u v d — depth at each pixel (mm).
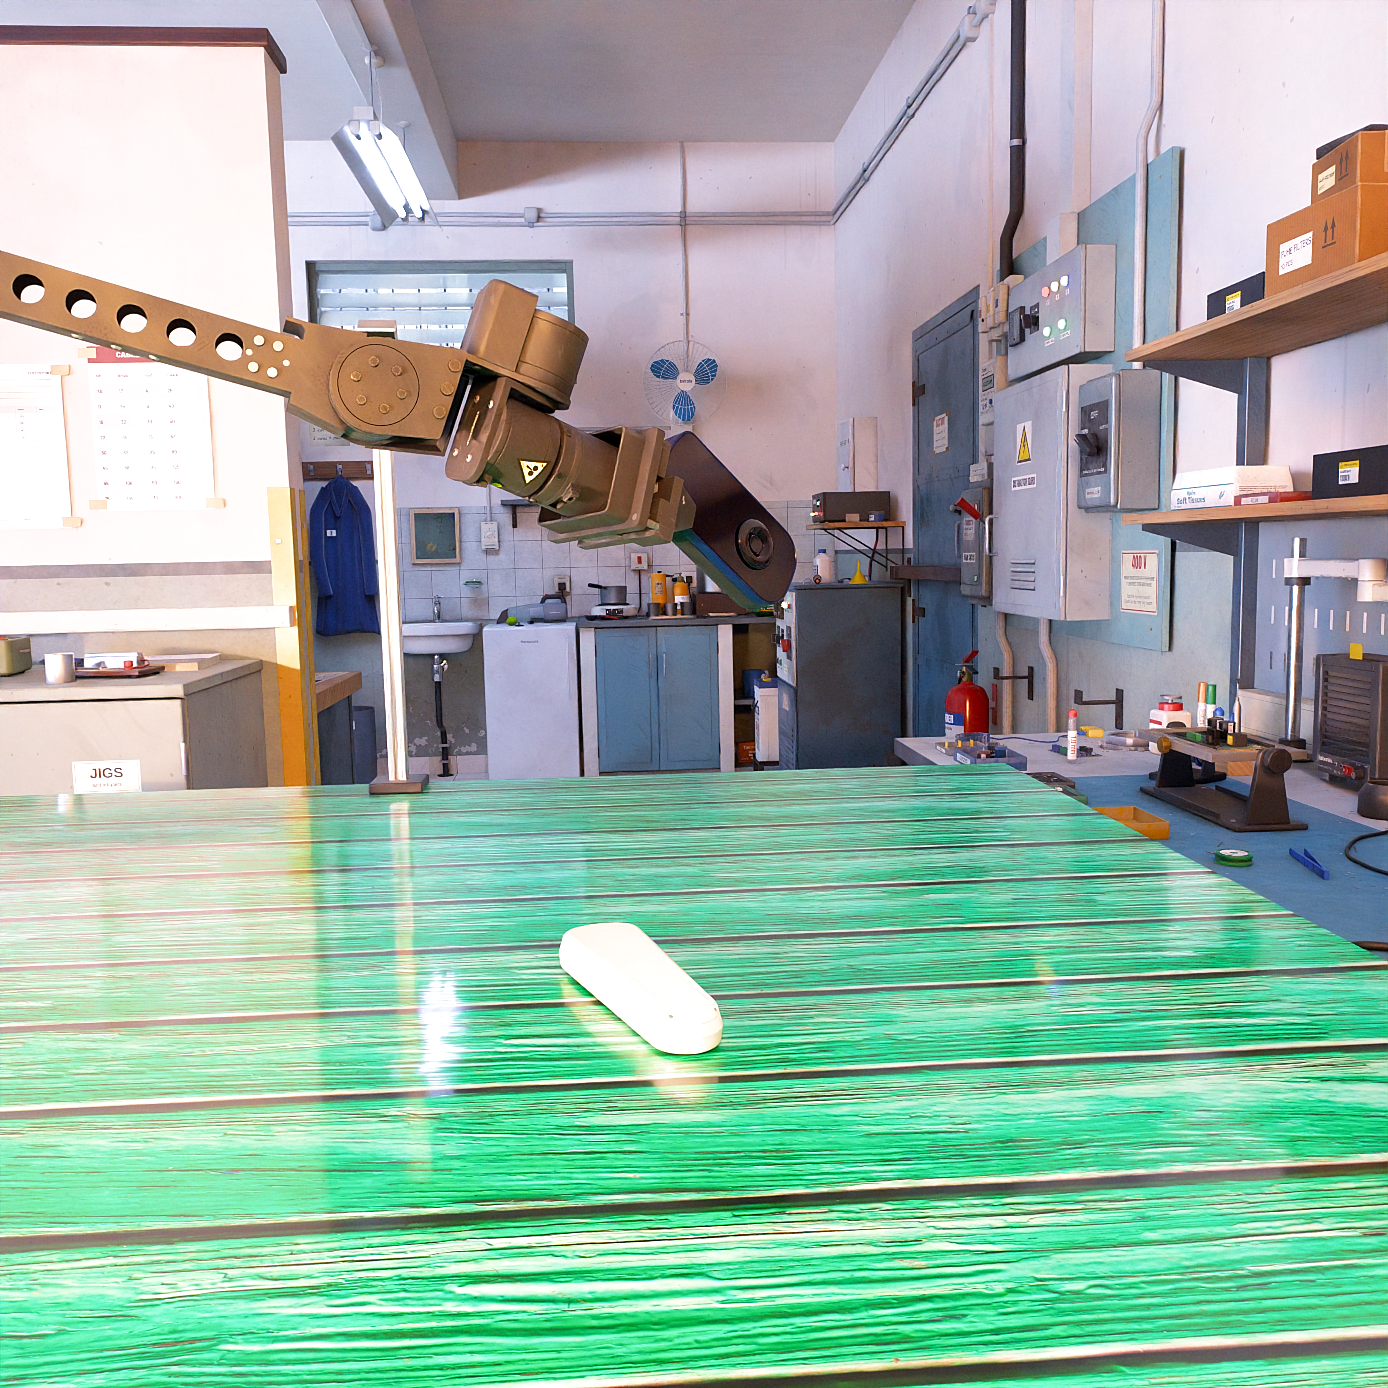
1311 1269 463
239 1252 490
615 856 1120
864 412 6287
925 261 5076
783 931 889
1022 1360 415
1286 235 2017
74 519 2360
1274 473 2278
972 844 1137
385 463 1421
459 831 1237
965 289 4552
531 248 6786
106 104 2287
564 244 6797
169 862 1134
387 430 775
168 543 2383
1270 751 1657
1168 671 3026
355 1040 704
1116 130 3227
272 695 2430
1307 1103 599
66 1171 558
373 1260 482
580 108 6245
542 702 6528
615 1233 498
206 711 2075
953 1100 611
